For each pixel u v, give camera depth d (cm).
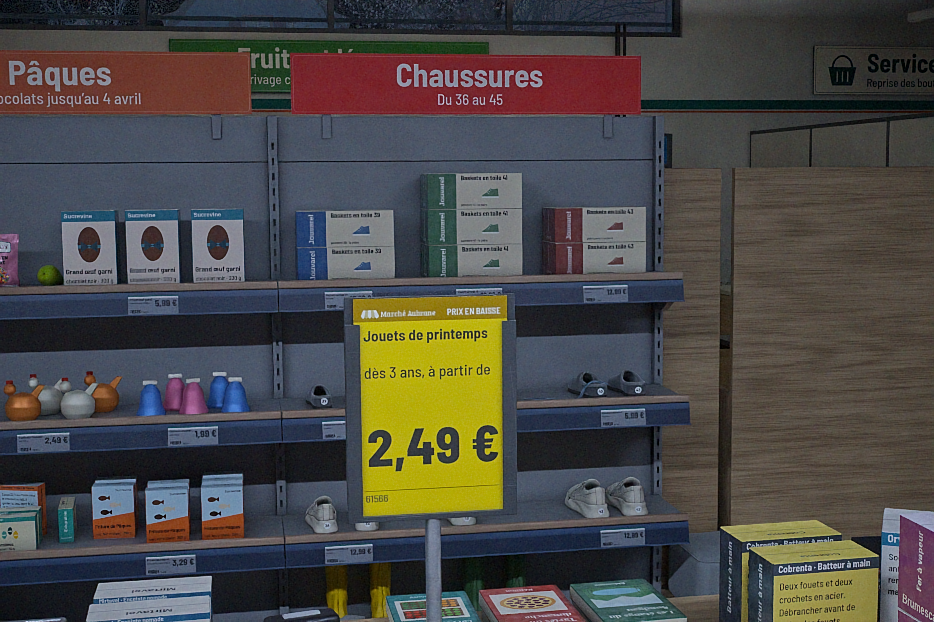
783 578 216.1
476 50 1046.4
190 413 390.5
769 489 465.5
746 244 454.4
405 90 420.6
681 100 1084.0
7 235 388.5
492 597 247.9
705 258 452.2
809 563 216.8
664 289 415.0
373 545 399.2
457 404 171.7
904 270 466.3
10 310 379.0
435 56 421.3
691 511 460.9
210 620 232.5
